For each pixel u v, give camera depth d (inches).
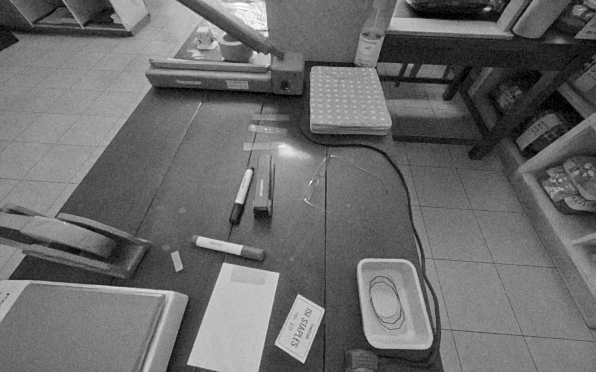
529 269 42.45
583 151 44.04
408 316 13.30
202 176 18.96
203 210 17.18
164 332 11.30
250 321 13.18
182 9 108.16
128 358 9.89
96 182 18.49
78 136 60.31
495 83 64.04
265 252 15.46
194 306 13.59
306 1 24.14
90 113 65.52
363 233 16.31
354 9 24.44
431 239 45.49
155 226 16.41
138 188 18.21
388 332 12.65
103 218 16.71
